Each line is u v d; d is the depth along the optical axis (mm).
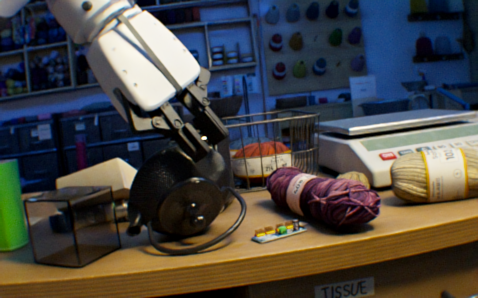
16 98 4882
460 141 829
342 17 5157
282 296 582
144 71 569
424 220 597
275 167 910
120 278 539
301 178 683
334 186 611
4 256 633
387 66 5281
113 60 556
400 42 5277
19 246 665
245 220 712
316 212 636
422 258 598
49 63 4692
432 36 5313
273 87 5134
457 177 646
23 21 4544
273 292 580
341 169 907
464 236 581
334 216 592
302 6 5102
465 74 5392
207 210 638
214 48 4912
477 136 850
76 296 535
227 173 658
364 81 3740
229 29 5071
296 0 5091
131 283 540
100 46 558
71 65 4636
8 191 655
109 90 575
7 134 4517
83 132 4601
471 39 5198
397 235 570
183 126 584
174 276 545
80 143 4559
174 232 637
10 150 4532
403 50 5288
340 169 913
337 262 564
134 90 557
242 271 553
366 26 5222
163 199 605
